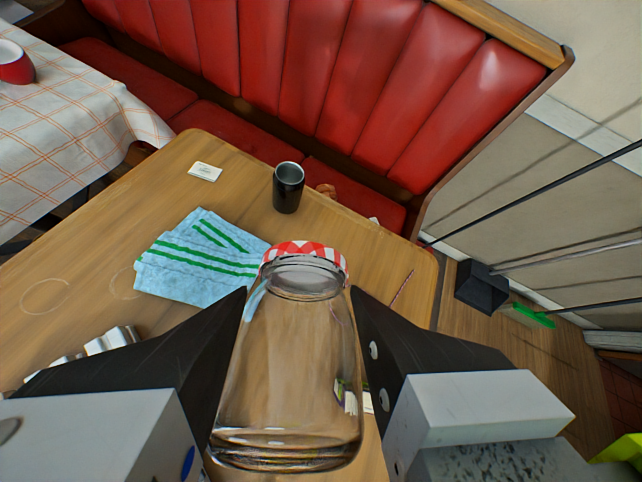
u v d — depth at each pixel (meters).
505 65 0.554
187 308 0.360
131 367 0.054
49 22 0.835
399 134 0.771
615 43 0.535
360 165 0.950
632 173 0.724
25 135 0.409
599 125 0.658
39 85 0.462
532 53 0.523
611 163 0.725
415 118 0.718
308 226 0.484
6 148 0.393
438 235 1.387
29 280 0.326
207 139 0.514
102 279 0.348
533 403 0.050
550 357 1.371
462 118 0.663
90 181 0.535
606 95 0.608
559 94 0.644
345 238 0.495
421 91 0.653
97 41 0.932
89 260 0.354
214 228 0.410
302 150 1.086
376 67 0.654
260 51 0.741
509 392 0.052
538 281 1.345
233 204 0.460
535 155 0.796
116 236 0.379
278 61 0.755
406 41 0.601
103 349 0.285
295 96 0.812
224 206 0.453
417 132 0.761
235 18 0.711
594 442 1.211
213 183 0.469
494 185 0.955
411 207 0.984
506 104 0.609
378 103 0.736
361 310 0.095
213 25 0.735
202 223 0.408
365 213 0.893
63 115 0.445
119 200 0.405
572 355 1.419
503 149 0.824
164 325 0.343
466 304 1.379
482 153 0.867
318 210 0.509
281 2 0.633
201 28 0.761
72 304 0.326
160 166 0.455
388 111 0.730
